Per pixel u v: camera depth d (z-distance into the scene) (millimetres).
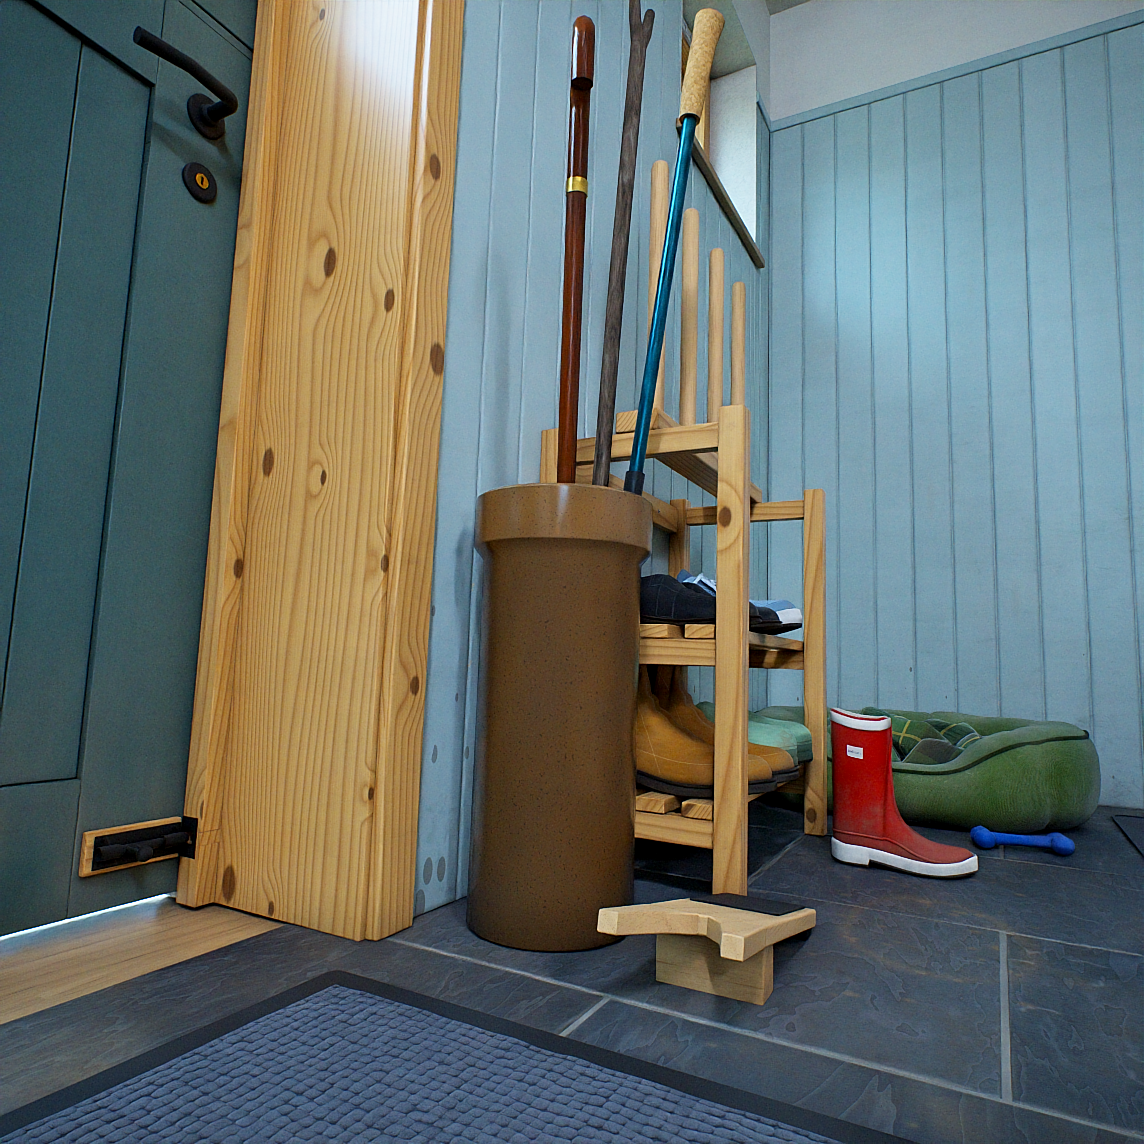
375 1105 486
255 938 780
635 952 779
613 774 811
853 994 696
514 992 674
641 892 984
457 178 963
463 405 961
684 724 1171
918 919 914
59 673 787
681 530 1543
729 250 1984
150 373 873
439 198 904
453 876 919
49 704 778
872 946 819
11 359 756
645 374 904
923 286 2122
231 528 917
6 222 756
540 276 1137
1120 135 1941
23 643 759
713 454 1244
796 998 683
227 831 889
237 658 917
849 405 2178
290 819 845
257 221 962
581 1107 491
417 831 840
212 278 946
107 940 772
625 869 819
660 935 714
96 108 835
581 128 835
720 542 973
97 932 792
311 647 861
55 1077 518
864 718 1166
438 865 895
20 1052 548
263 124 975
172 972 692
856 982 723
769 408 2292
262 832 862
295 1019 595
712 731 1160
